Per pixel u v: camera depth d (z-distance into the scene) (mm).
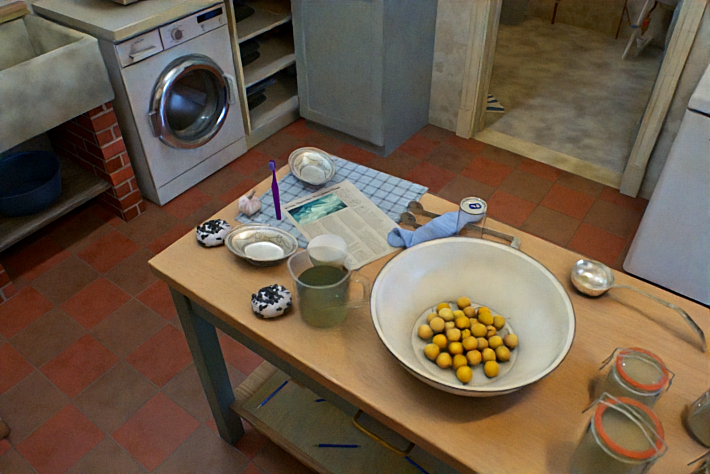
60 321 2173
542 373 908
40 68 1959
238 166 2975
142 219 2647
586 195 2760
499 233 1316
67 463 1730
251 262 1265
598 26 4355
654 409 975
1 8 2236
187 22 2397
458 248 1162
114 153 2417
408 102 2997
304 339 1103
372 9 2498
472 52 2857
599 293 1154
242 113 2928
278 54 3122
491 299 1154
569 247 2474
